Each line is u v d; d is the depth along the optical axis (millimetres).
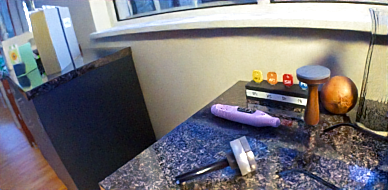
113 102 860
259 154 355
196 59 716
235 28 582
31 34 1333
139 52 891
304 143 354
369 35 378
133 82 918
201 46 681
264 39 543
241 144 304
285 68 540
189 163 366
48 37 691
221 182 317
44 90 645
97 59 778
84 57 885
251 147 374
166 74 841
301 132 381
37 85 635
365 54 399
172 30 727
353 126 311
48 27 674
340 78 374
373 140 313
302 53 496
